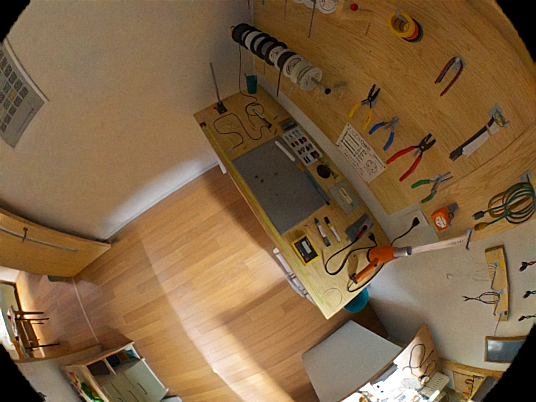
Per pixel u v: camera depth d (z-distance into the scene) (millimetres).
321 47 469
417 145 379
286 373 1044
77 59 327
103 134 705
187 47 644
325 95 482
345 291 648
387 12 216
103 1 212
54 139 473
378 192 629
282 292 1304
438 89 240
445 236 386
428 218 440
